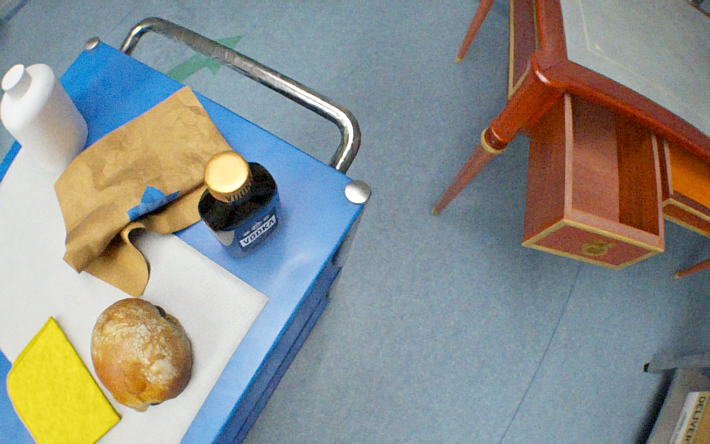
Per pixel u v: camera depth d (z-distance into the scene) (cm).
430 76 151.4
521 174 143.9
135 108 43.7
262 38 148.5
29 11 145.2
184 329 37.7
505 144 87.4
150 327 32.6
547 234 67.8
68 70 44.3
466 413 118.6
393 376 119.8
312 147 137.6
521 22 84.3
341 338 121.4
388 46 153.4
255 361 37.8
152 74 45.2
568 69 64.0
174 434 34.5
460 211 137.0
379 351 121.5
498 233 136.4
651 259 141.4
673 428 100.0
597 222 61.9
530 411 120.5
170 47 143.7
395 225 133.1
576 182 78.6
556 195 65.4
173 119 42.8
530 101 70.3
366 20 156.2
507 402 120.7
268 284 40.0
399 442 114.2
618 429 120.6
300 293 40.1
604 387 124.9
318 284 71.3
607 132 83.6
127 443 33.3
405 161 139.9
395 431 115.0
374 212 133.6
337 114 46.0
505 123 79.6
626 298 135.4
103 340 30.9
